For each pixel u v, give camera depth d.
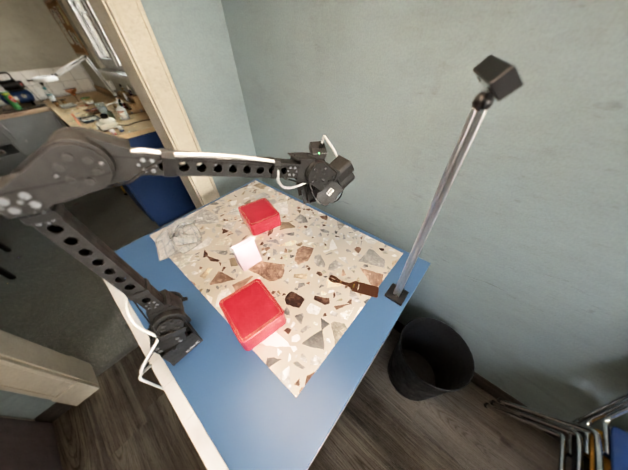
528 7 0.451
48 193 0.275
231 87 1.124
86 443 1.114
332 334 0.645
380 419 1.140
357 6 0.638
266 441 0.485
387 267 0.813
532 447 1.047
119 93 2.375
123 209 2.579
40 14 2.609
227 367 0.593
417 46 0.599
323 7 0.697
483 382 1.188
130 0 0.742
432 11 0.544
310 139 1.041
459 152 0.382
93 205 2.661
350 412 1.165
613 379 0.745
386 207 0.970
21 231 2.352
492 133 0.598
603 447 0.673
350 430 1.114
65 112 2.353
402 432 1.101
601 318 0.670
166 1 0.818
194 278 0.808
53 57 2.807
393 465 1.021
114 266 0.395
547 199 0.599
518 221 0.671
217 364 0.600
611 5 0.394
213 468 0.460
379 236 1.097
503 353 0.993
